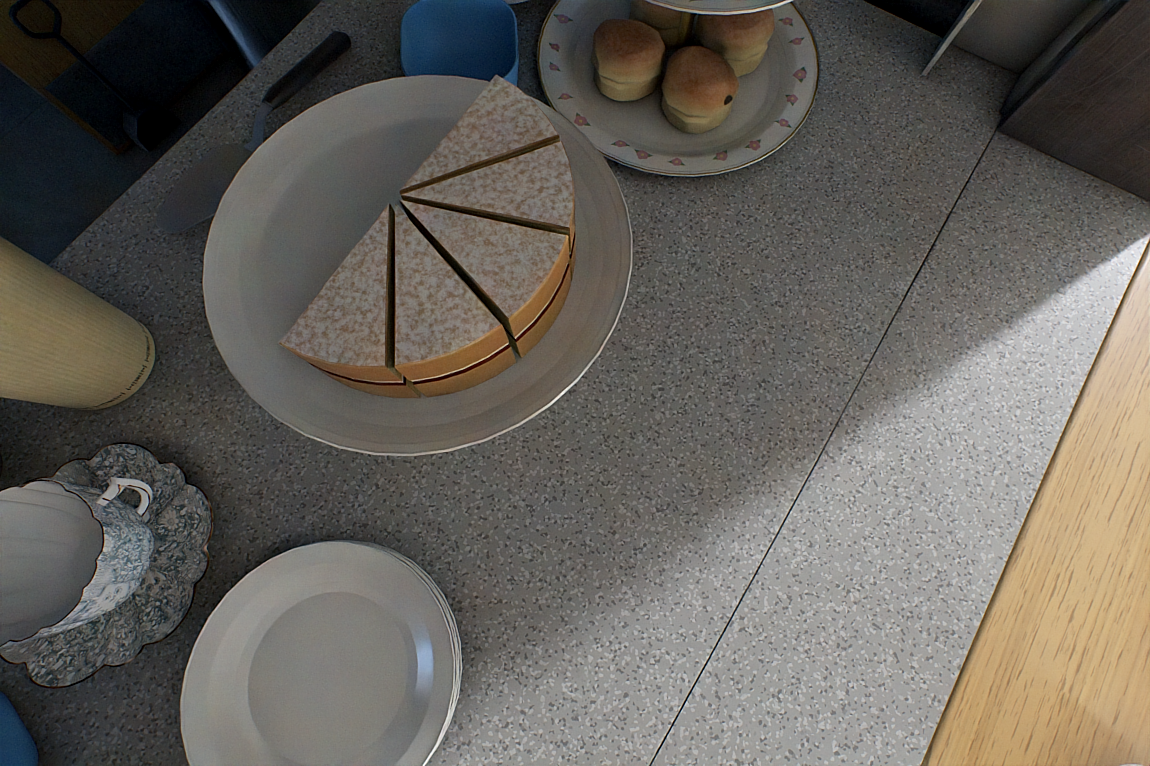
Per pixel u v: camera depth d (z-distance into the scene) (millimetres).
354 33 510
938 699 369
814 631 379
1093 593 388
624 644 375
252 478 402
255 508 396
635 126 480
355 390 334
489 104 316
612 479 405
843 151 482
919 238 460
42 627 309
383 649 352
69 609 359
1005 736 364
